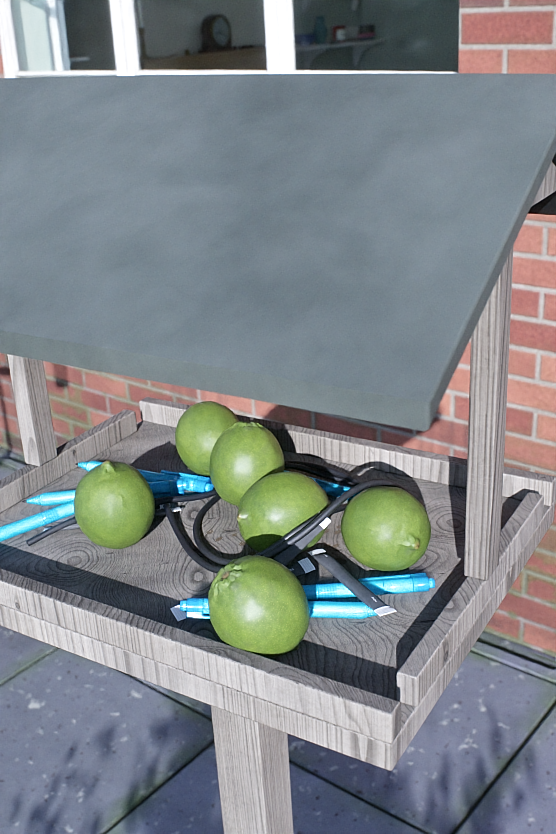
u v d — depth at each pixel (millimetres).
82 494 716
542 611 2494
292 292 456
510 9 2013
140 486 722
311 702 559
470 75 538
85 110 641
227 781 848
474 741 2241
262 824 846
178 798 2119
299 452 890
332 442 867
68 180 585
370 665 605
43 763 2234
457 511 780
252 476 763
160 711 2388
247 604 581
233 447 766
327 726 559
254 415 2917
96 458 903
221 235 503
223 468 767
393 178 494
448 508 785
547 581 2452
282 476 709
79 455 886
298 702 564
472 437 611
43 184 591
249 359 434
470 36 2089
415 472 833
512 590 2532
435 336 411
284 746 853
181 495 827
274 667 573
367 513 671
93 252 526
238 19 6053
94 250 527
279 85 590
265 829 848
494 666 2490
